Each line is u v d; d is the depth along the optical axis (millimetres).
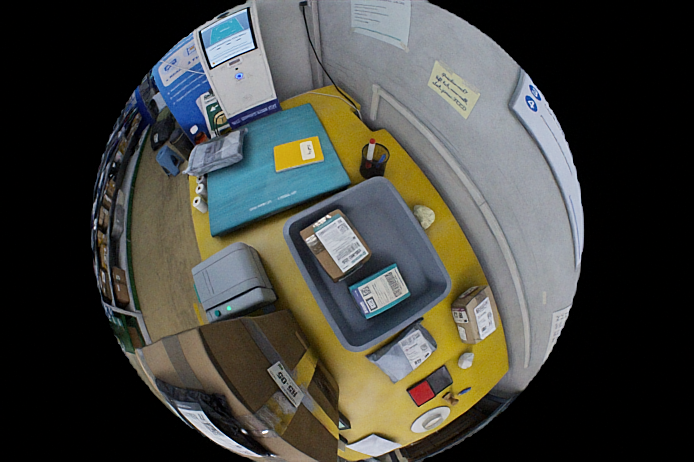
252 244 591
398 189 637
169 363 119
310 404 221
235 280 433
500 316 508
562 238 179
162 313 1159
